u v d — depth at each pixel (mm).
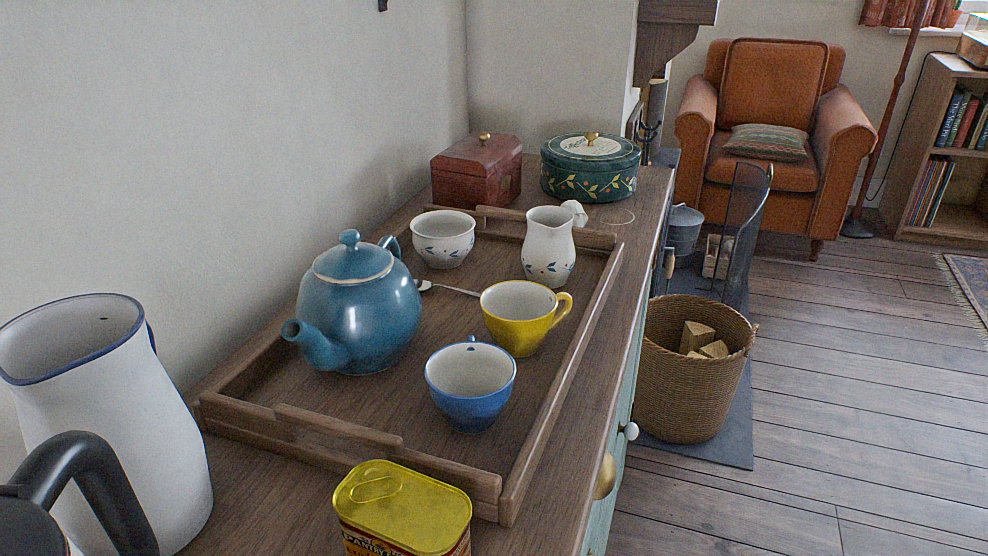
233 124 718
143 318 447
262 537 520
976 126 2667
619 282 881
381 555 443
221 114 698
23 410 420
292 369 699
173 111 635
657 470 1724
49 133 518
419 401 652
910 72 2946
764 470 1724
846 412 1925
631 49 1278
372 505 450
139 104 595
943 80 2647
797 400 1972
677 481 1691
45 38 503
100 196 572
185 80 643
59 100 522
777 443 1812
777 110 2852
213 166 699
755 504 1625
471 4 1304
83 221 560
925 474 1712
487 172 989
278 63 775
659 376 1698
